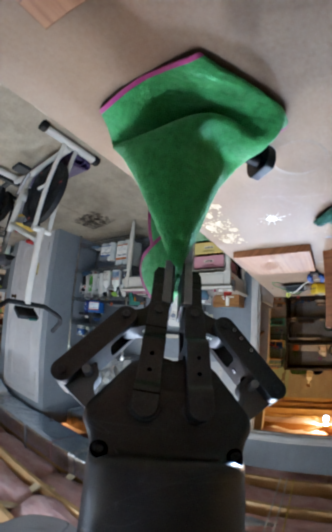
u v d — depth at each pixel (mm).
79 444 1898
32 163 1674
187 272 176
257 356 139
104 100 191
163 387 122
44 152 1557
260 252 559
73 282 3163
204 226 463
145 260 224
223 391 125
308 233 449
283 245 526
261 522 1197
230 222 437
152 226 241
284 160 257
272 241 509
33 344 2838
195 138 181
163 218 172
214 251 2241
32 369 2766
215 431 110
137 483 73
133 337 156
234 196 349
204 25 122
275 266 634
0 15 100
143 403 108
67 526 94
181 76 159
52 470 1816
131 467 78
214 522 66
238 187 325
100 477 79
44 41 128
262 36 124
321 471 1675
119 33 129
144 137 181
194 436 107
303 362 4360
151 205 175
